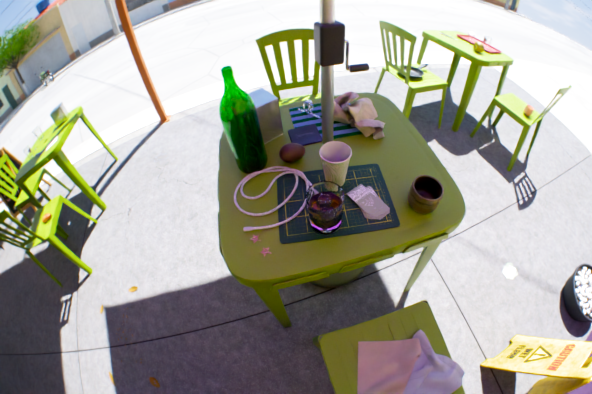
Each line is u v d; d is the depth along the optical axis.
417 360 0.638
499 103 1.595
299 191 0.670
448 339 1.054
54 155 0.884
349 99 0.814
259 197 0.655
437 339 0.683
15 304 0.744
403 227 0.616
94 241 1.266
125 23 1.157
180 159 1.744
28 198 0.952
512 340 0.992
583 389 0.539
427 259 0.895
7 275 0.853
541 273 1.234
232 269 0.538
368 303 1.176
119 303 1.047
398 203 0.658
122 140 1.947
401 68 1.540
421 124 2.030
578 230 1.419
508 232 1.417
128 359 0.865
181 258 1.267
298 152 0.701
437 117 2.114
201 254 1.292
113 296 1.064
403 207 0.650
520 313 1.099
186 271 1.224
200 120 2.050
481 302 1.158
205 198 1.524
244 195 0.654
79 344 0.816
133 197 1.515
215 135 1.907
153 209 1.458
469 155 1.830
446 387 0.576
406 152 0.775
